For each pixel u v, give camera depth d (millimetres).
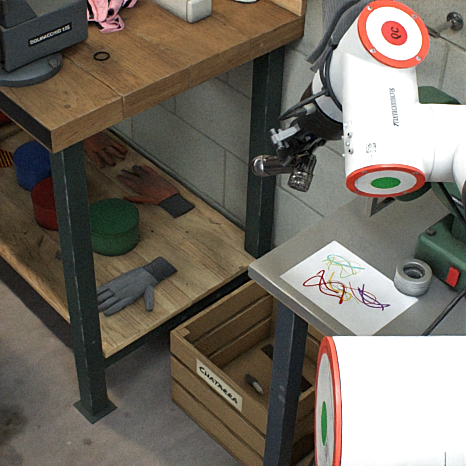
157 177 2675
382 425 574
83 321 2091
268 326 2486
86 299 2059
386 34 954
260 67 2103
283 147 1137
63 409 2333
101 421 2310
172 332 2189
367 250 1545
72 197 1862
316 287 1478
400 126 927
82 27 1831
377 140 922
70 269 1998
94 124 1751
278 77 2125
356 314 1437
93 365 2204
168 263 2427
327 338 625
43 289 2362
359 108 943
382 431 574
